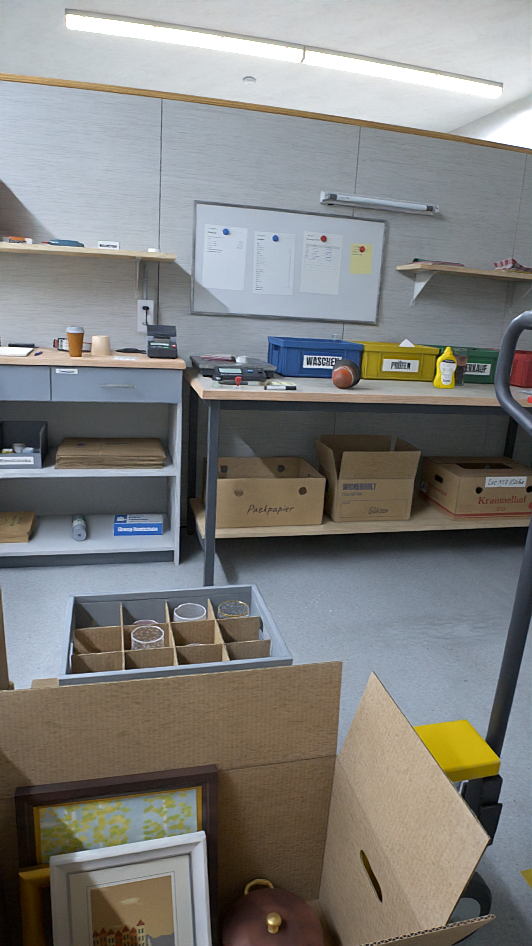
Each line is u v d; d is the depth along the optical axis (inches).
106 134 104.49
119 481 122.50
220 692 36.31
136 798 35.67
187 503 124.05
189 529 125.04
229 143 109.80
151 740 35.70
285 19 141.22
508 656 42.35
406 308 127.33
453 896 26.62
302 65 169.31
